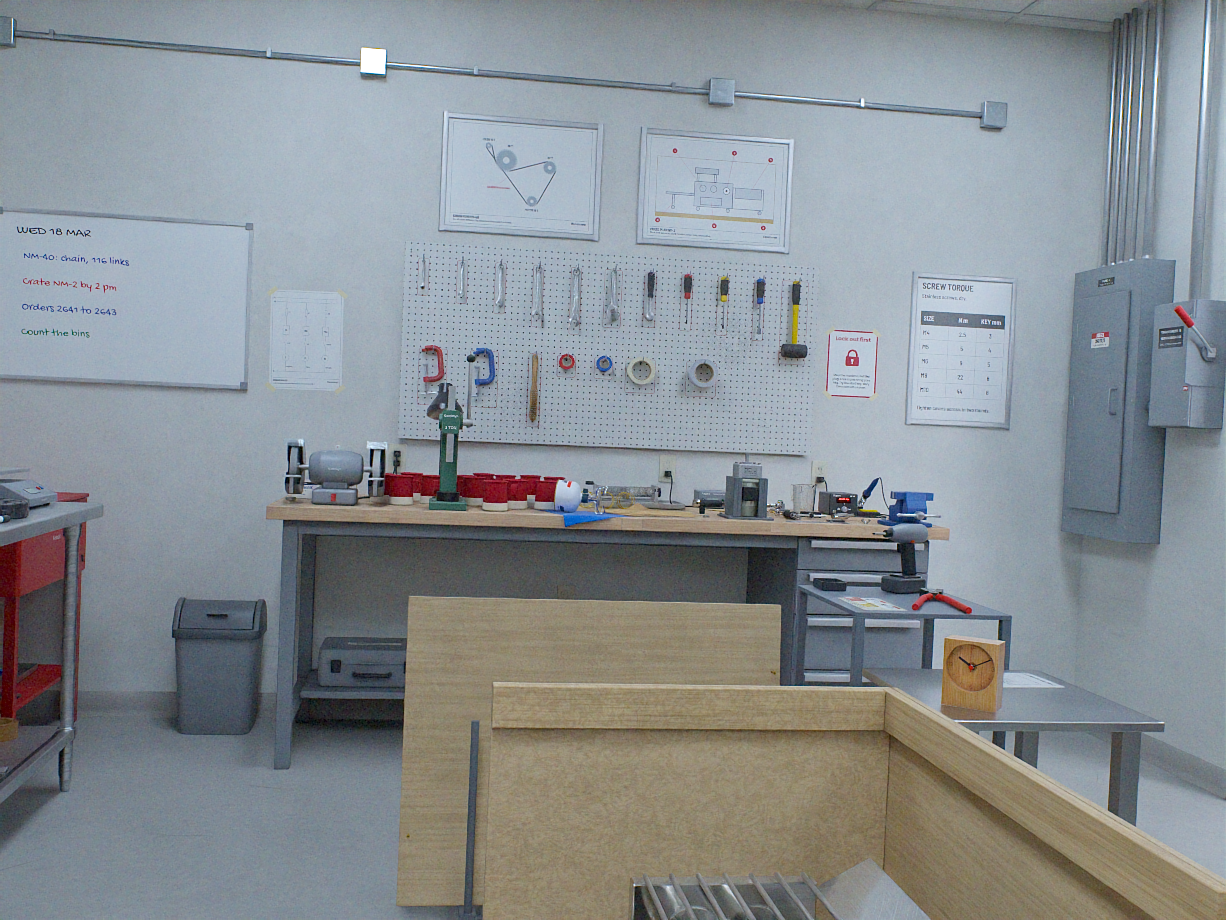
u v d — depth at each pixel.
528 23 4.842
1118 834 1.376
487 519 4.121
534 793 2.025
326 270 4.762
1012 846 1.662
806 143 5.019
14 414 4.617
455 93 4.810
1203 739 4.382
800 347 4.961
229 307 4.704
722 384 4.978
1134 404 4.660
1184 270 4.605
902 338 5.106
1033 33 5.143
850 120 5.043
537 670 2.982
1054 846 1.513
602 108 4.895
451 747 2.939
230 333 4.707
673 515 4.343
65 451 4.647
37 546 4.041
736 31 4.962
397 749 4.412
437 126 4.805
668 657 3.032
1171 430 4.646
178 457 4.707
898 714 2.029
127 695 4.707
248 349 4.714
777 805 2.085
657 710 2.029
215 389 4.718
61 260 4.611
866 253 5.072
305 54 4.724
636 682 3.016
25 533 3.107
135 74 4.637
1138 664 4.801
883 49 5.053
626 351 4.917
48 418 4.634
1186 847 3.704
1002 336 5.164
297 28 4.716
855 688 2.095
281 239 4.734
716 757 2.067
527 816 2.024
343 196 4.762
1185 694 4.497
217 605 4.535
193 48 4.643
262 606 4.568
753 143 4.983
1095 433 4.903
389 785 3.977
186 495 4.716
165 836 3.414
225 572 4.747
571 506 4.247
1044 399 5.206
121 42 4.605
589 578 4.952
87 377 4.638
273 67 4.708
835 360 5.068
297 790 3.882
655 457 4.974
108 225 4.630
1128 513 4.671
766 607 3.077
